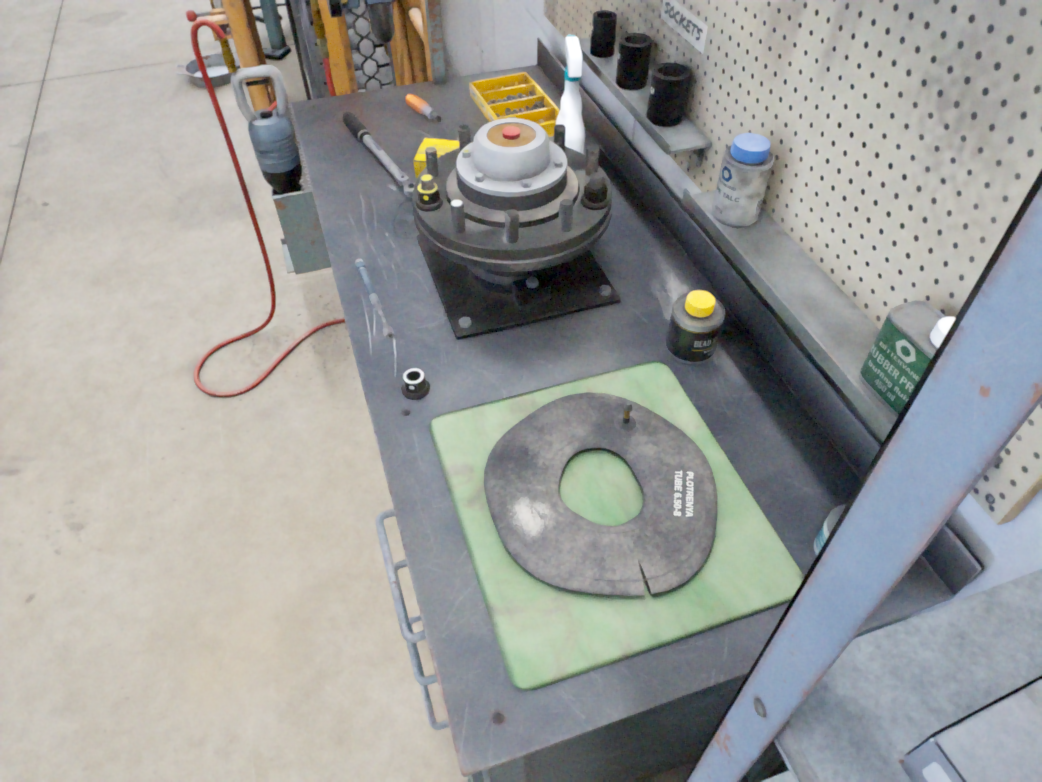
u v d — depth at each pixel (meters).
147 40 4.202
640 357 1.206
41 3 4.594
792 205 1.059
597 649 0.872
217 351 2.495
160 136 3.467
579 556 0.932
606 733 1.111
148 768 1.617
